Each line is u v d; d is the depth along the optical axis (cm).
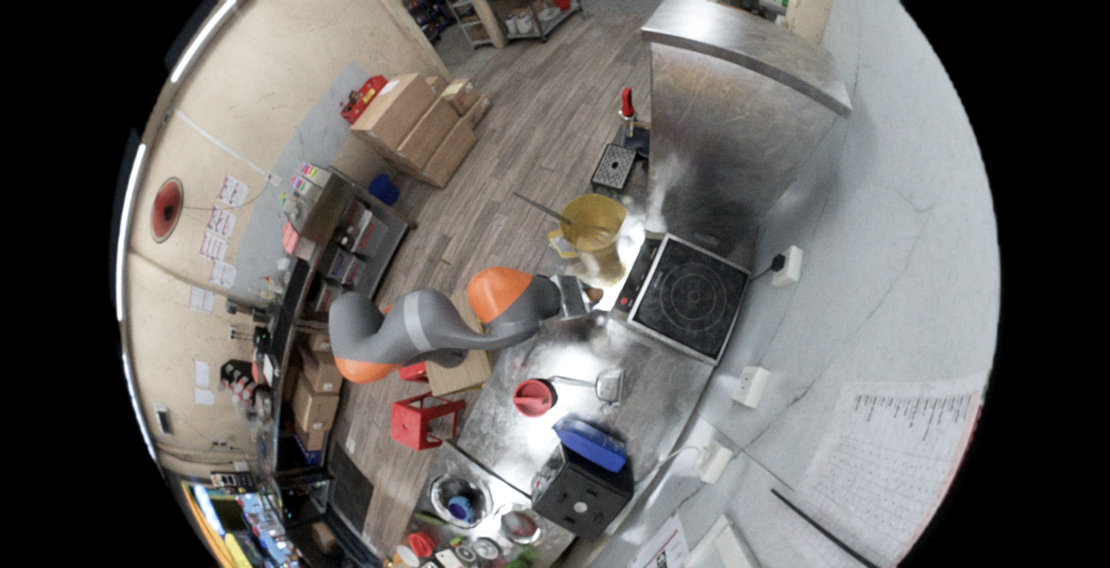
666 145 54.7
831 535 8.8
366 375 50.8
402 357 53.4
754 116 34.3
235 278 129.2
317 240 148.5
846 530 7.6
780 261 52.7
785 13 45.7
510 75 266.1
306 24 84.9
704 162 52.9
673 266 84.6
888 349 15.6
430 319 51.7
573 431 76.3
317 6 79.8
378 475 183.7
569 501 65.7
